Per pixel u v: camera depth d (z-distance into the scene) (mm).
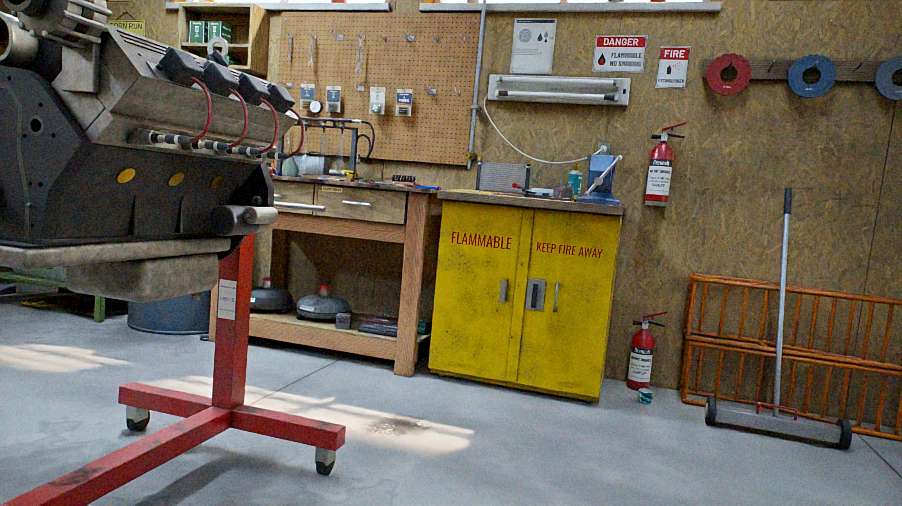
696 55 2985
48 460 1817
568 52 3156
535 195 2976
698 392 3056
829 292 2705
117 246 1292
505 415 2527
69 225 1178
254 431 1896
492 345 2825
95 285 1430
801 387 2955
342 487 1803
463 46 3289
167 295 1475
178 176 1365
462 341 2865
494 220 2781
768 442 2503
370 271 3562
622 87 3060
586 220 2663
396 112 3392
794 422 2529
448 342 2886
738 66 2888
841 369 2902
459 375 2924
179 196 1434
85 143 1094
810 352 2840
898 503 2055
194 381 2602
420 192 2842
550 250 2717
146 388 2035
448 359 2892
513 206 2769
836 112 2834
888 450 2548
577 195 3103
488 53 3275
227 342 1896
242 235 1673
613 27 3085
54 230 1151
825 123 2850
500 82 3233
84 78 1079
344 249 3601
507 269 2779
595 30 3110
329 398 2539
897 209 2793
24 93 1115
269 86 1459
